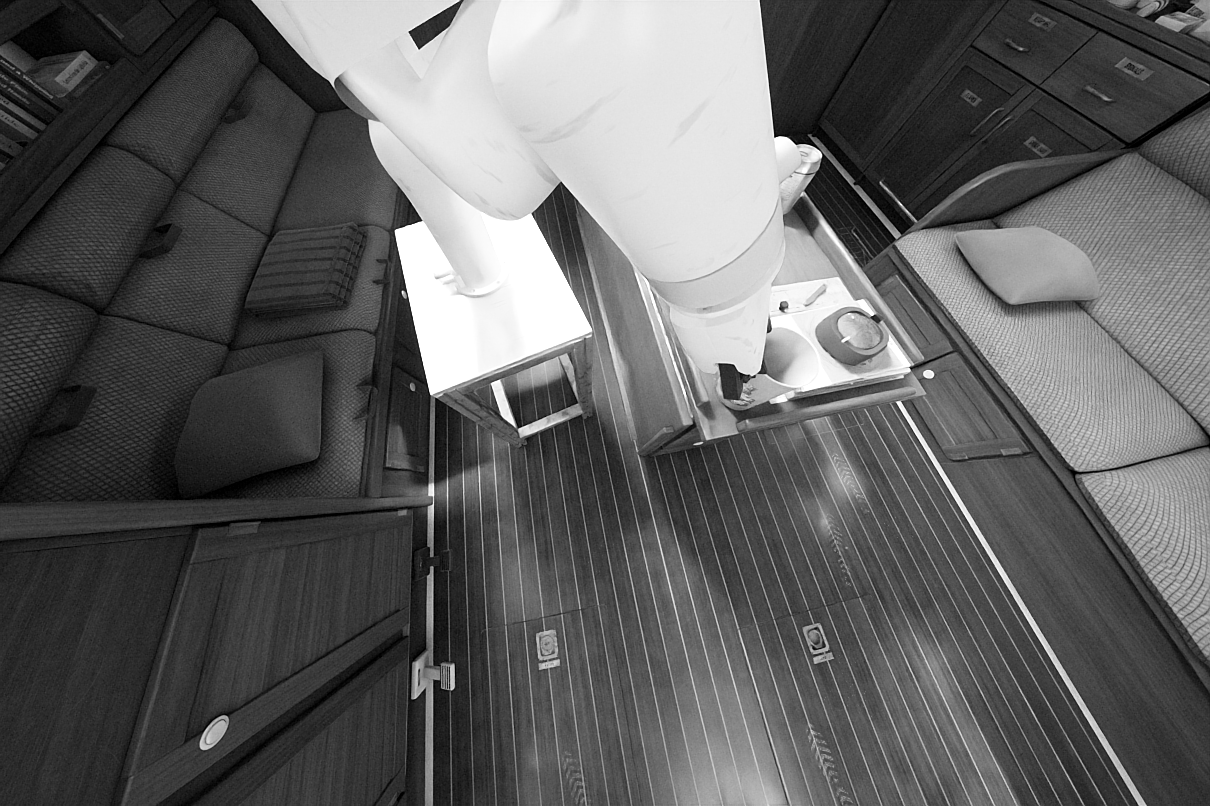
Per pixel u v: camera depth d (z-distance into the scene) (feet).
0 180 1.846
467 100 0.373
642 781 2.535
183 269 2.629
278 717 1.566
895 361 1.381
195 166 2.963
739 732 2.651
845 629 2.940
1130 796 2.413
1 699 0.855
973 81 3.820
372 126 1.062
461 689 2.808
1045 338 2.722
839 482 3.508
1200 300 2.388
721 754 2.594
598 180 0.293
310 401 2.324
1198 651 1.949
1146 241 2.603
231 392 2.149
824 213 5.366
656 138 0.248
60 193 2.098
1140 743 2.376
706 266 0.407
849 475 3.537
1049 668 2.769
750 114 0.265
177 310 2.527
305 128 4.228
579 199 0.357
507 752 2.624
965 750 2.559
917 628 2.926
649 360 1.859
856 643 2.892
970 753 2.551
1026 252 2.685
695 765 2.569
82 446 1.926
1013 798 2.431
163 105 2.725
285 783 1.501
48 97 2.148
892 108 4.778
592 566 3.215
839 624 2.958
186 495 2.055
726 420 1.393
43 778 0.894
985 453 3.072
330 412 2.550
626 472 3.606
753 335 0.585
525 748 2.634
